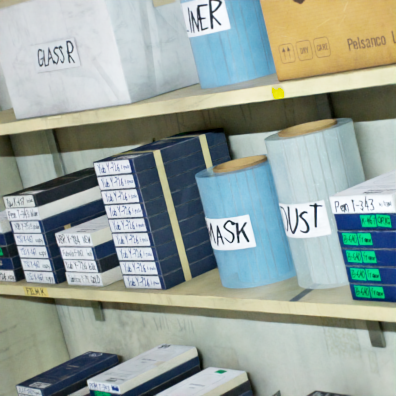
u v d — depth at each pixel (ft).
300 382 6.173
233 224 5.268
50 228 6.339
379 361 5.693
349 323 5.769
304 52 4.428
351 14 4.213
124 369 6.510
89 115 5.496
